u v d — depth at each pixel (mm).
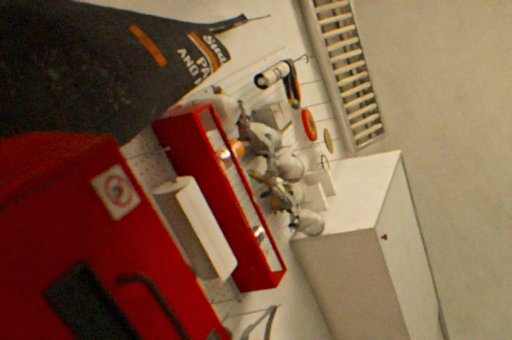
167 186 1183
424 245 2992
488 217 4372
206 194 1353
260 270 1492
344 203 2197
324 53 2523
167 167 1173
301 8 2447
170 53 1236
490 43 3622
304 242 1988
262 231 1543
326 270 2062
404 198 2631
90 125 941
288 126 1906
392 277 2143
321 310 2185
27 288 466
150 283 573
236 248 1450
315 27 2460
